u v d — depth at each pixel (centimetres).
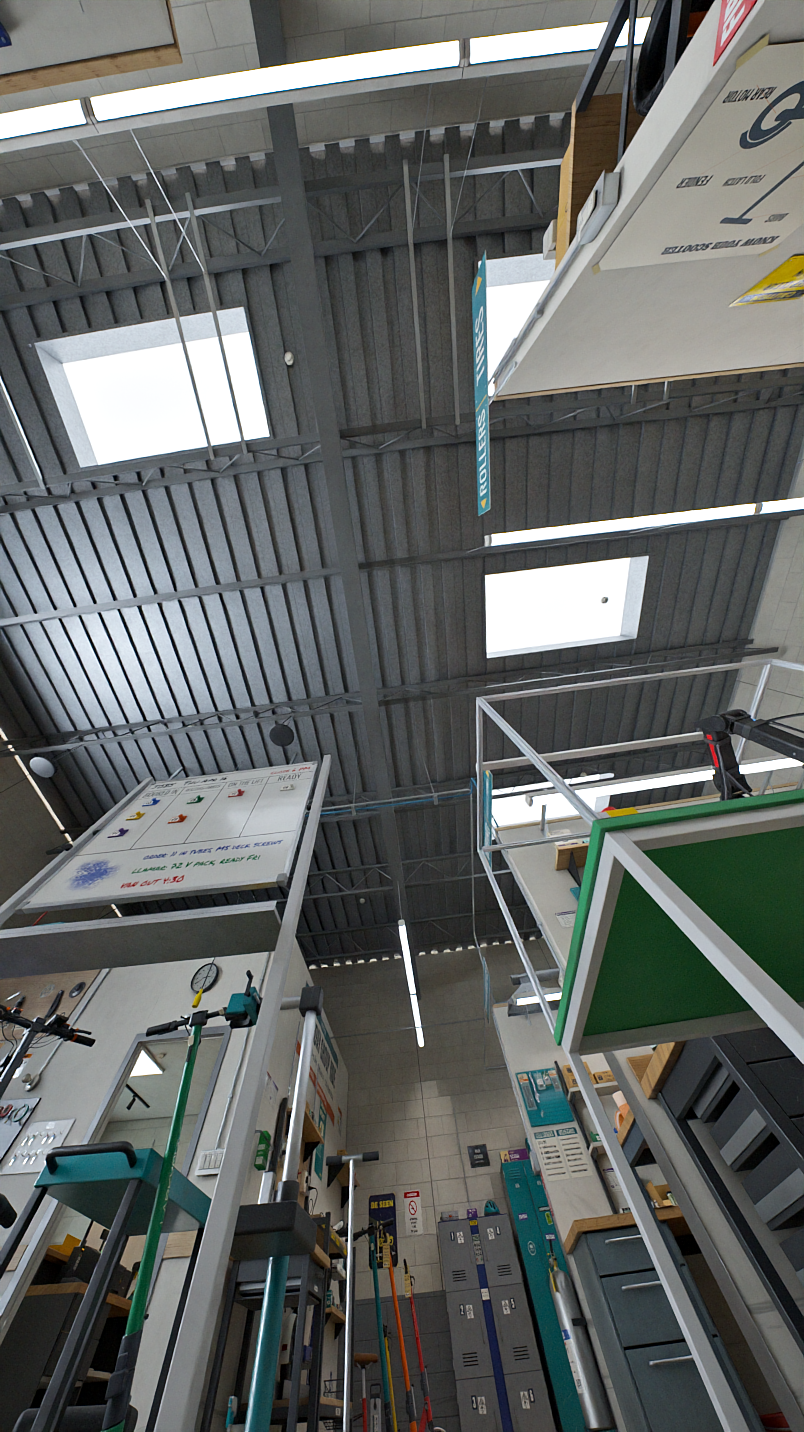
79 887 88.2
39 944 69.6
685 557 430.2
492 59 169.5
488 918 683.8
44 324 317.4
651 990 78.9
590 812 61.9
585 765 541.9
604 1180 254.1
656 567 435.7
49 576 402.1
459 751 525.1
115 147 261.2
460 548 417.3
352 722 501.9
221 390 367.4
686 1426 150.9
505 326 357.1
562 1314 208.9
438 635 458.2
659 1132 115.9
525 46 167.3
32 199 282.2
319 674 467.3
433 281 317.4
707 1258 96.9
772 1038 93.0
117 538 393.9
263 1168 240.1
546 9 221.8
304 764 139.4
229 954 73.2
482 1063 540.3
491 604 473.5
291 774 133.0
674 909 43.9
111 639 438.9
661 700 507.9
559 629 491.5
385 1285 367.4
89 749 499.4
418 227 304.9
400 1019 613.8
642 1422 155.9
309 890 630.3
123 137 256.3
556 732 520.5
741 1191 102.1
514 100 266.5
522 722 510.8
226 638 442.3
